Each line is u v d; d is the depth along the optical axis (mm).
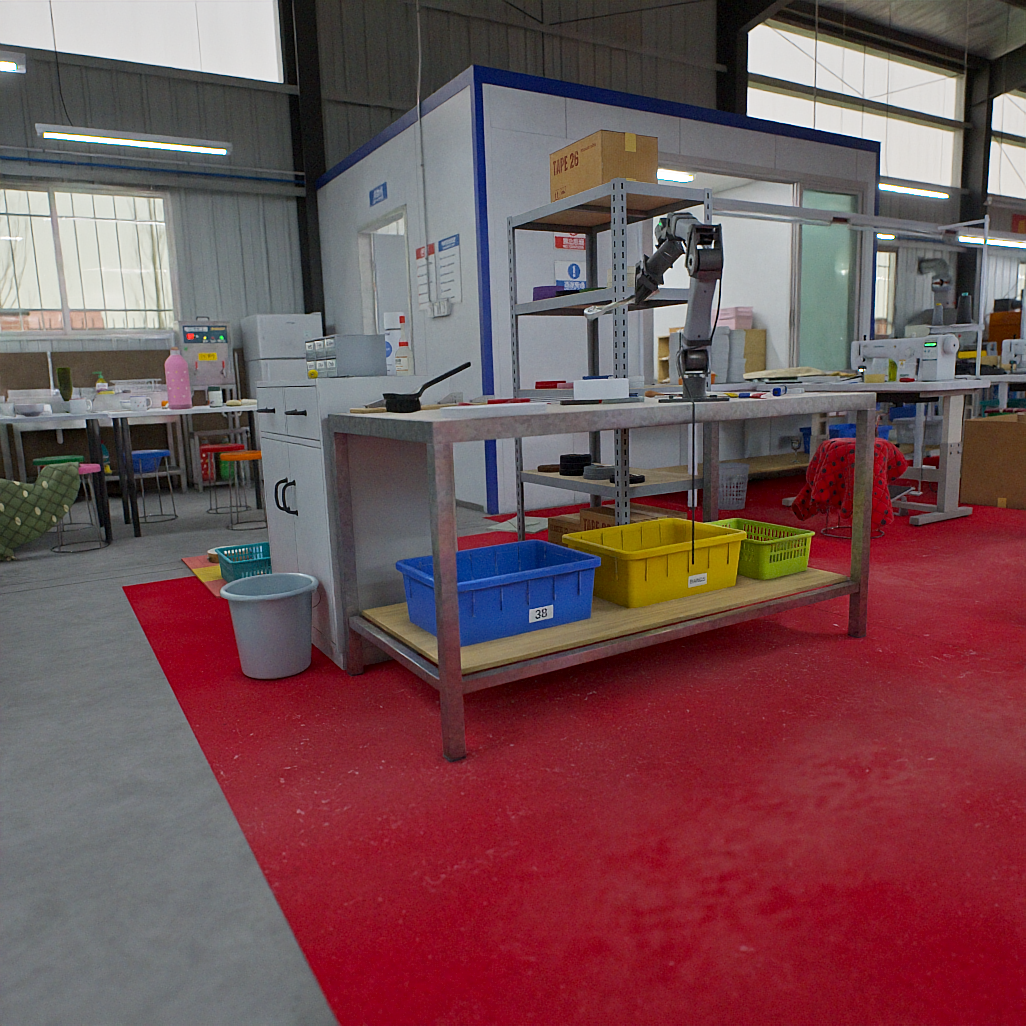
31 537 4247
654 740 1915
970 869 1379
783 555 2578
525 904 1336
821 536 4122
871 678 2240
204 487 7037
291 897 1374
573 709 2109
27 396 6427
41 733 2073
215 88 6971
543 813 1613
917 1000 1099
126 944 1270
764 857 1439
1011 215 13430
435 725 2042
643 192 2791
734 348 5559
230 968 1211
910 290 12285
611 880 1391
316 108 7110
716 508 3087
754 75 9977
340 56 7478
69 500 4309
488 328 4938
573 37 8599
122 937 1287
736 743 1883
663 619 2193
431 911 1326
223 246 7180
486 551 2382
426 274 5470
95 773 1846
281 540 2861
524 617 2110
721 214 5441
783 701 2110
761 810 1593
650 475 3231
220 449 5479
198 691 2323
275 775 1808
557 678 2328
